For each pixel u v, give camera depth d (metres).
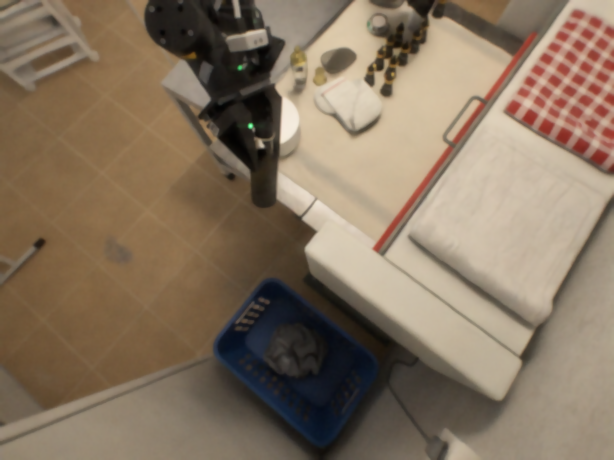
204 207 1.688
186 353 1.505
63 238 1.645
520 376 0.600
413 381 1.033
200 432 0.876
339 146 0.855
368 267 0.579
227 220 1.670
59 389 1.466
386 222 0.803
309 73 0.916
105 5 2.027
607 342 0.479
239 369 1.262
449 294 0.572
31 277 1.594
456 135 0.824
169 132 1.799
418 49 0.922
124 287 1.583
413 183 0.829
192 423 0.886
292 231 1.655
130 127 1.807
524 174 0.620
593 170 0.633
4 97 1.856
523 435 0.504
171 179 1.728
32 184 1.720
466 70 0.917
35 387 1.468
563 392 0.490
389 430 0.950
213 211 1.682
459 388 0.760
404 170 0.839
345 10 0.975
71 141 1.785
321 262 0.584
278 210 1.684
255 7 0.692
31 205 1.690
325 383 1.469
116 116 1.825
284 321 1.538
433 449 0.564
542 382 0.541
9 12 1.509
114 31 1.976
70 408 0.638
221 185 1.719
